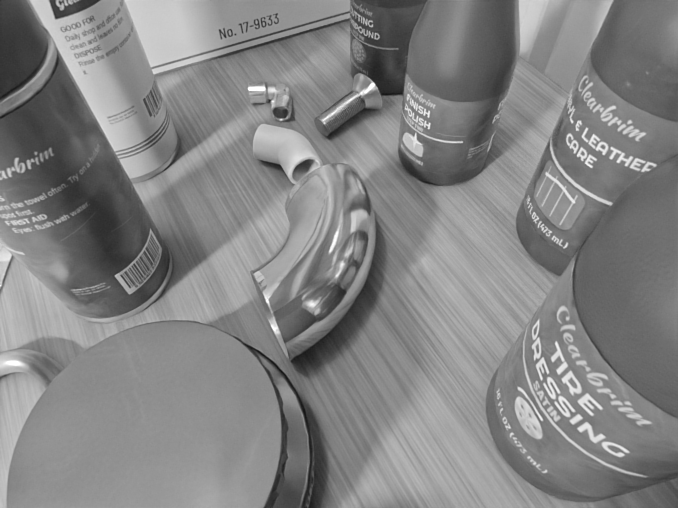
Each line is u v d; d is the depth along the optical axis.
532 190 0.278
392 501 0.226
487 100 0.273
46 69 0.176
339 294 0.243
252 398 0.193
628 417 0.140
